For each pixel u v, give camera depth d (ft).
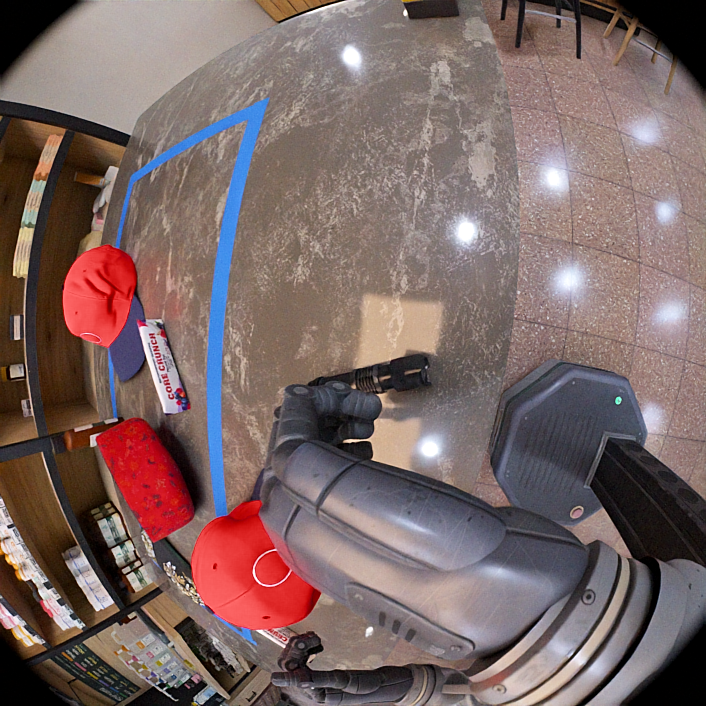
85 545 1.716
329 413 0.395
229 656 3.433
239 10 2.219
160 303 1.198
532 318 2.641
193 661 2.188
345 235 0.775
